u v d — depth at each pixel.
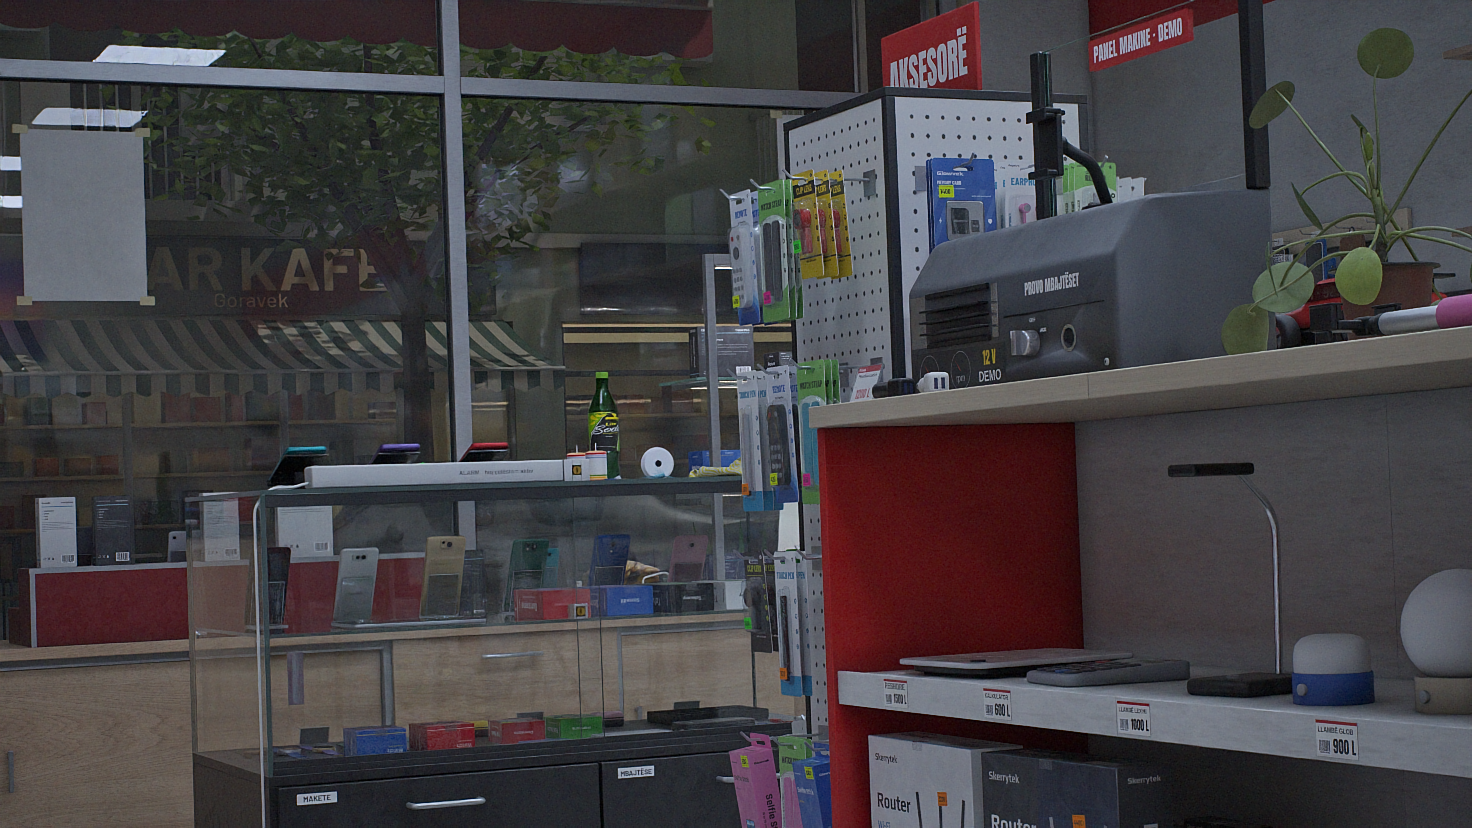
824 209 3.185
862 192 3.247
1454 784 2.442
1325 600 2.618
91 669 6.153
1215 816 2.590
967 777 2.679
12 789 6.033
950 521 2.975
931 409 2.656
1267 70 7.298
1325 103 7.059
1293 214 7.200
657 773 4.581
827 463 2.911
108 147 6.919
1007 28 8.025
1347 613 2.585
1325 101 7.058
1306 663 2.240
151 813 6.196
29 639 6.110
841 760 2.900
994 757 2.620
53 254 6.843
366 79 7.209
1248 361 2.149
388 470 4.454
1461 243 6.559
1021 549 3.014
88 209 6.888
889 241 3.179
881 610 2.931
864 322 3.249
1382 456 2.530
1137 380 2.303
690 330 7.121
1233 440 2.759
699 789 4.614
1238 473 2.383
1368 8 6.882
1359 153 6.928
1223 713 2.218
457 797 4.422
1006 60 8.018
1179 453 2.853
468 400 7.288
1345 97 6.978
